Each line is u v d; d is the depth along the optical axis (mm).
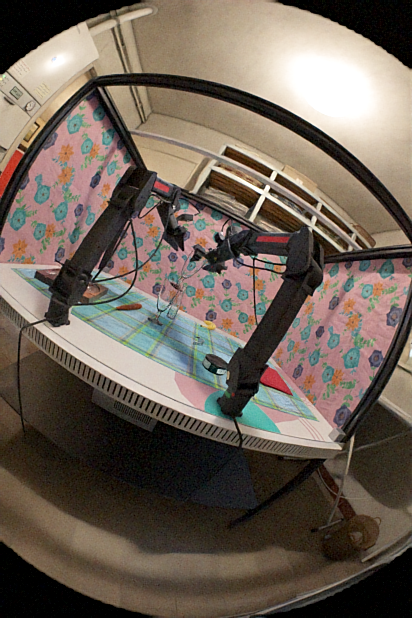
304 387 814
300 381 865
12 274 410
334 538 335
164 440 790
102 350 402
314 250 426
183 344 723
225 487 628
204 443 888
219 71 684
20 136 394
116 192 412
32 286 444
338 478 904
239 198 1587
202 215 1238
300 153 1330
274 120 328
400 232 1272
